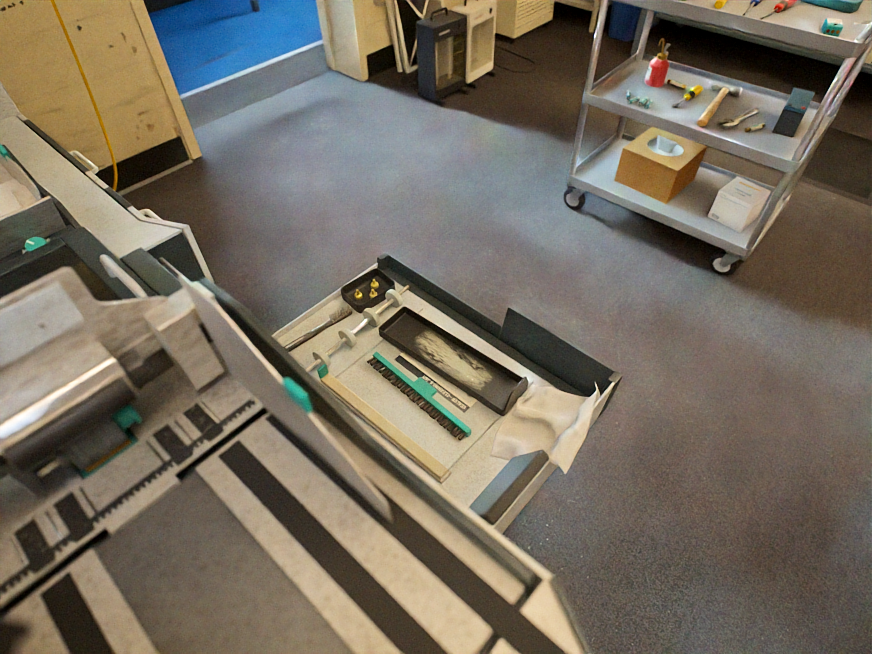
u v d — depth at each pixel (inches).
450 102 119.36
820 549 55.22
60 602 15.48
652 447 63.05
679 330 74.88
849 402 66.84
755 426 64.75
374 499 16.18
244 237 89.23
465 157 104.55
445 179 99.70
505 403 33.91
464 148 106.71
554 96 120.70
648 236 88.30
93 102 83.35
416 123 113.41
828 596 52.30
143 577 15.96
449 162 103.45
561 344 34.40
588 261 84.45
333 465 17.44
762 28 59.77
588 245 86.97
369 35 122.10
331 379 34.73
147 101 94.02
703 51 135.70
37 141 40.83
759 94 78.83
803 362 71.00
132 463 18.66
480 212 93.01
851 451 62.44
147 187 99.02
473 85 123.01
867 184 96.61
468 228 90.16
